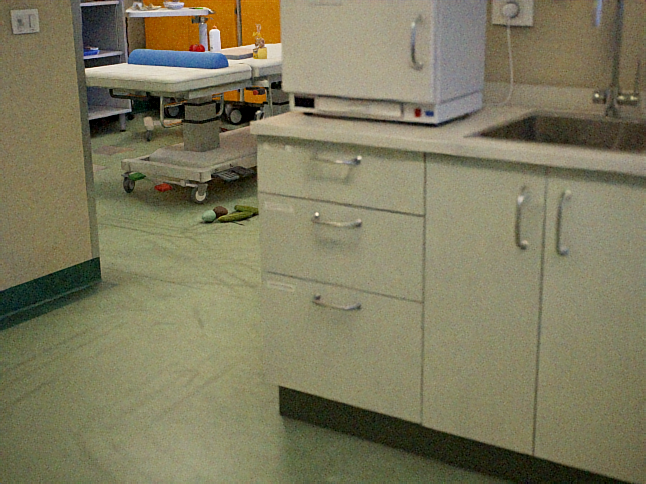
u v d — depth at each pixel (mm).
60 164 3832
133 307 3793
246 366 3241
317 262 2604
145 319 3667
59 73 3764
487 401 2421
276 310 2722
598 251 2172
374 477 2552
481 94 2634
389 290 2500
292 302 2684
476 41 2553
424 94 2406
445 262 2391
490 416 2426
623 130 2503
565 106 2695
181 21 7645
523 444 2394
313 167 2538
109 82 5120
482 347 2392
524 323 2314
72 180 3895
